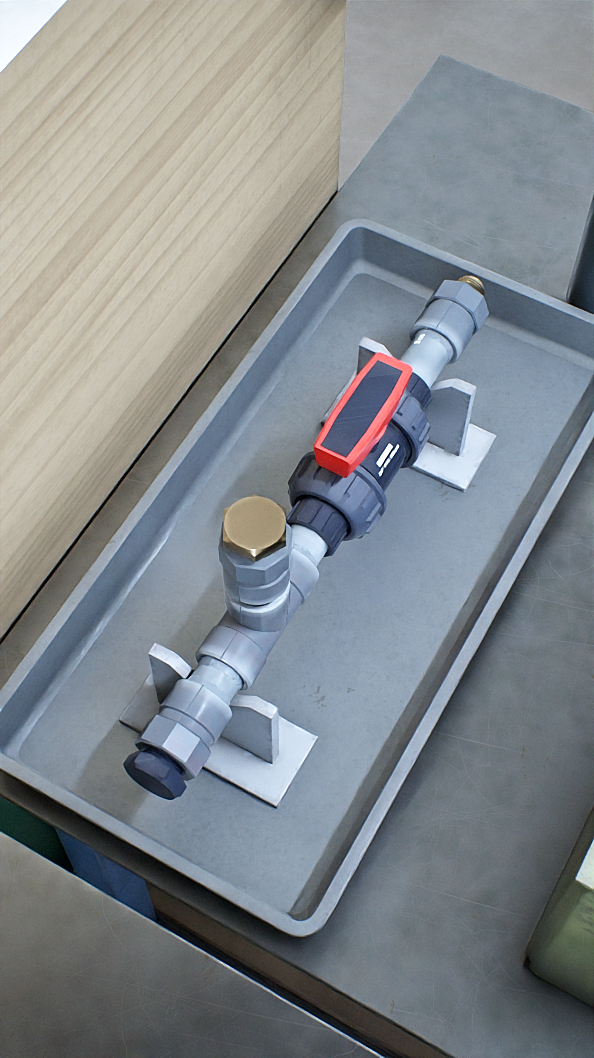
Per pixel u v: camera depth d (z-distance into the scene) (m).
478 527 0.891
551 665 0.846
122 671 0.838
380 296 0.988
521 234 1.024
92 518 0.918
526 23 2.207
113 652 0.845
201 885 0.739
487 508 0.899
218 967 0.626
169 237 0.831
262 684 0.834
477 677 0.842
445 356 0.869
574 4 2.231
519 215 1.034
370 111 2.104
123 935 0.634
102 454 0.885
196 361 0.961
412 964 0.755
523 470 0.914
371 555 0.880
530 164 1.061
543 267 1.008
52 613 0.862
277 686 0.834
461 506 0.899
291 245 1.030
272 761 0.799
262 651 0.761
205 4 0.741
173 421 0.937
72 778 0.803
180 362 0.935
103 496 0.918
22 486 0.801
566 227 1.028
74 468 0.856
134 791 0.800
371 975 0.752
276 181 0.946
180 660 0.764
